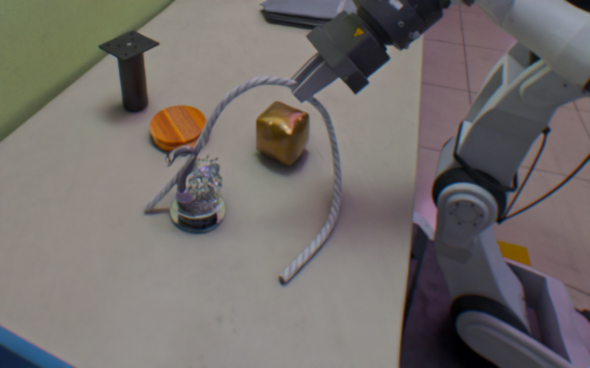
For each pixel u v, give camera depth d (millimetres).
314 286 554
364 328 500
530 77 735
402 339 1050
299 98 606
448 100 2196
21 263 591
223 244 616
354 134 807
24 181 729
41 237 631
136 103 872
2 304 536
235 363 472
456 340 1043
